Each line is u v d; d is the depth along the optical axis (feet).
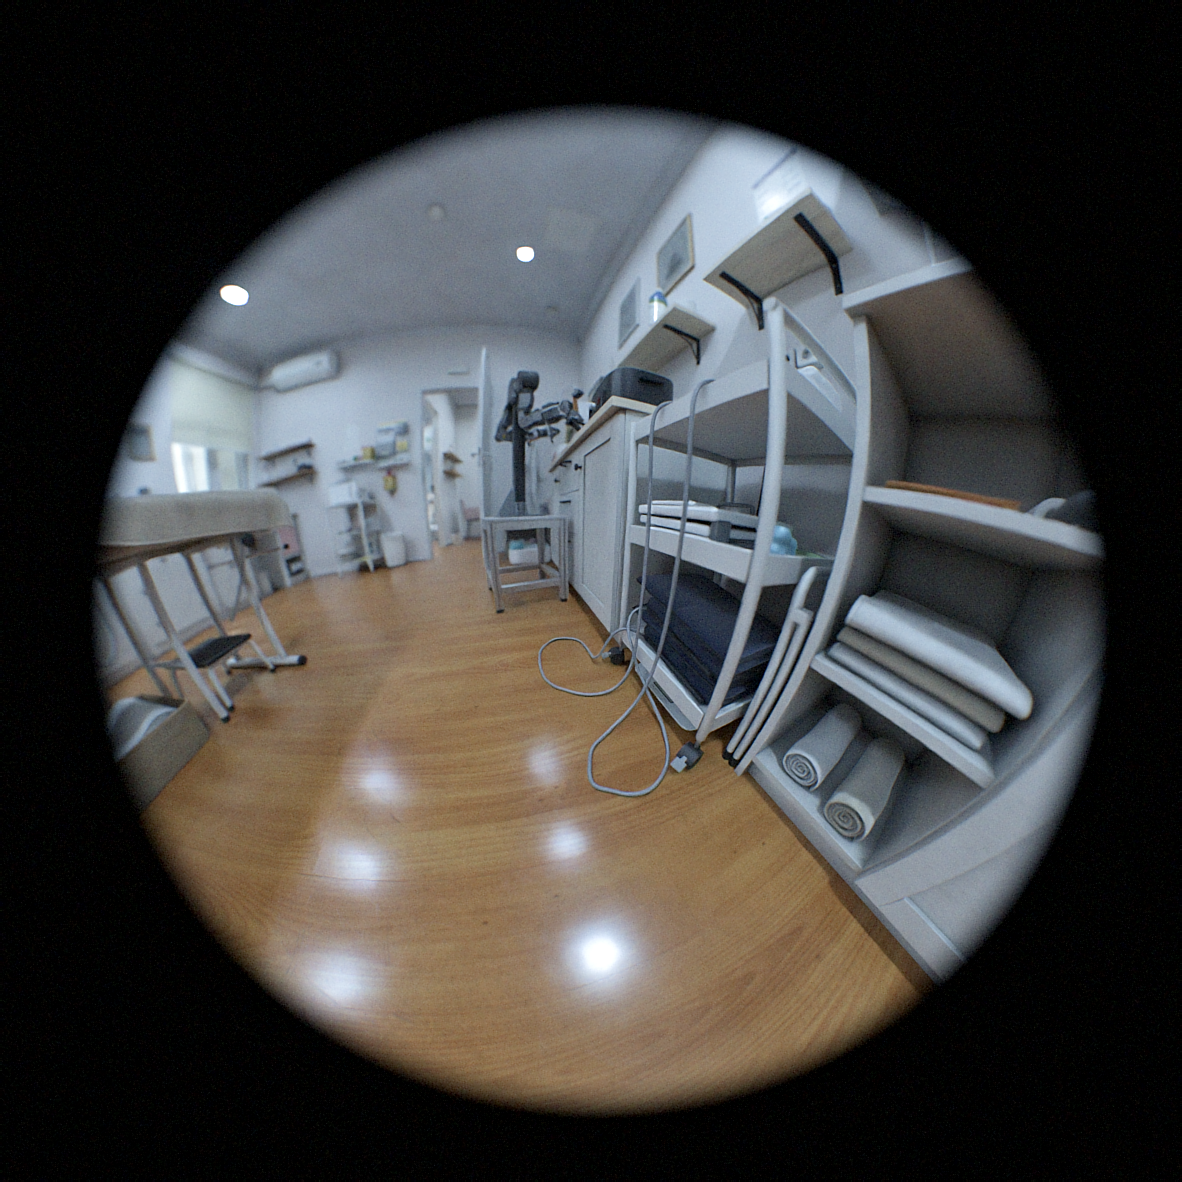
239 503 0.933
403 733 1.519
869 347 0.340
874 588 1.107
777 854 0.814
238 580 2.911
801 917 0.465
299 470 4.289
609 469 2.239
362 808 0.883
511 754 1.541
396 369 4.754
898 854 0.336
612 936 0.560
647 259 2.169
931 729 0.395
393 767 1.226
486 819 1.070
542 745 1.646
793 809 0.984
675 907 0.669
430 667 2.369
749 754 1.285
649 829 1.087
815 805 0.842
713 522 1.247
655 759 1.559
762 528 0.871
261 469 3.648
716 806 1.179
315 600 4.028
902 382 0.458
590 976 0.390
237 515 0.938
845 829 0.632
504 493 8.303
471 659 2.594
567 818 1.146
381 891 0.521
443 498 10.795
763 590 2.326
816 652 0.922
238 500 0.914
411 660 2.439
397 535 6.802
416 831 0.887
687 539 1.379
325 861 0.506
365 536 5.900
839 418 0.779
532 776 1.396
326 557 6.325
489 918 0.578
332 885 0.422
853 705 1.360
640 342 2.406
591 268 3.105
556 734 1.755
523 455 3.554
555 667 2.575
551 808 1.198
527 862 0.878
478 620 3.534
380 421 5.397
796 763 1.036
